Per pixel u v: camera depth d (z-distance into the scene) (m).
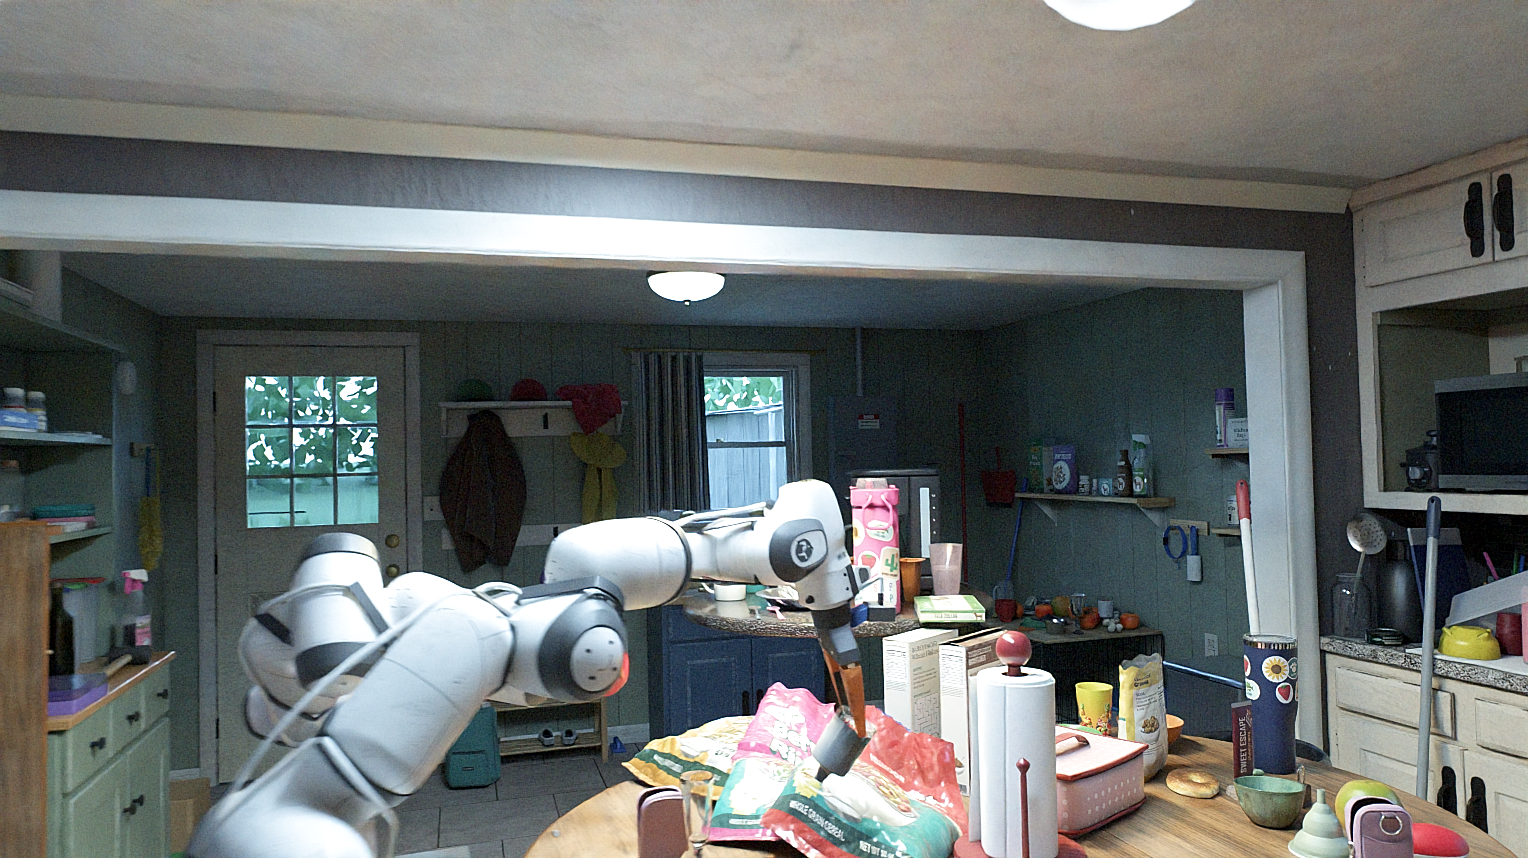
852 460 5.311
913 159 2.368
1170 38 1.718
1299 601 2.694
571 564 1.124
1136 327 4.393
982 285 4.184
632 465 5.077
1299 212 2.749
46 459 3.021
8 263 2.961
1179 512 4.147
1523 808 2.200
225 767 4.500
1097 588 4.691
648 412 5.063
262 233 1.984
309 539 4.631
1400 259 2.635
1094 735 1.927
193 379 4.513
